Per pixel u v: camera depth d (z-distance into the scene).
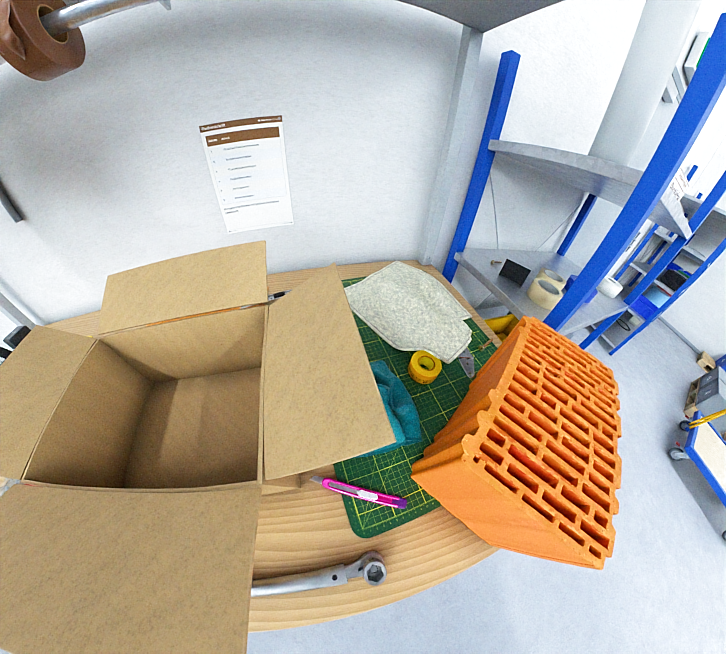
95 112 0.190
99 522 0.073
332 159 0.467
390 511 0.234
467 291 1.019
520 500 0.115
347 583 0.169
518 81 0.349
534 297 0.525
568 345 0.237
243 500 0.119
